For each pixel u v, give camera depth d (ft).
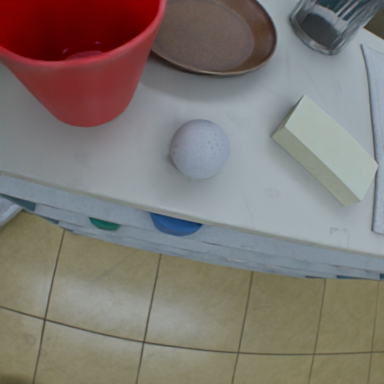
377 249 0.797
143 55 0.477
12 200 1.518
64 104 0.505
